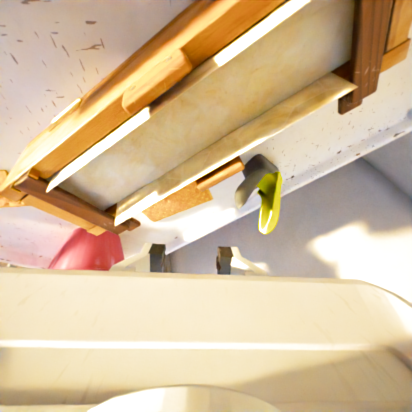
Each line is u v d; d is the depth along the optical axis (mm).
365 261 570
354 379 59
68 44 167
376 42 132
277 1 112
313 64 155
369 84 154
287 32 136
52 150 150
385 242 567
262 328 71
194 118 169
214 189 342
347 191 684
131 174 199
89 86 193
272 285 94
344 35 144
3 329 64
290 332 70
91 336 63
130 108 119
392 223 579
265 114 177
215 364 60
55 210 196
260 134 167
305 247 669
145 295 82
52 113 204
